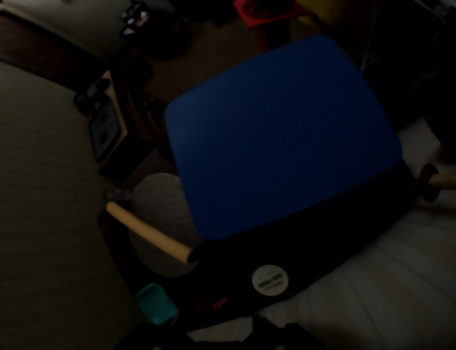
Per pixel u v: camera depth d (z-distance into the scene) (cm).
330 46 16.9
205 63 130.9
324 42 17.1
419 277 8.9
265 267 26.0
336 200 26.0
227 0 113.0
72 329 23.6
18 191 30.7
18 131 36.0
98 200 69.9
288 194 17.5
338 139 16.3
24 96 40.9
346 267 22.7
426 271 8.6
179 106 22.3
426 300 6.0
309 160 17.1
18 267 19.0
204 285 31.4
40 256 29.8
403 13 32.0
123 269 38.5
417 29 19.1
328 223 26.0
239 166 19.2
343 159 16.0
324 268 25.4
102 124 82.0
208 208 19.9
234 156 19.5
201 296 31.4
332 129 16.6
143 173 37.8
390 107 86.2
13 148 32.0
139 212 36.2
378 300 11.6
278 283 25.1
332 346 10.2
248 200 18.6
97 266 49.7
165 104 138.7
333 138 16.5
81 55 117.2
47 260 31.7
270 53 19.2
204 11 117.1
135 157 92.0
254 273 26.4
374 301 11.9
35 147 45.1
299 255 26.9
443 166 16.8
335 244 25.3
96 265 49.6
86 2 79.0
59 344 15.1
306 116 17.5
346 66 16.2
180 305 32.7
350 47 55.7
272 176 18.1
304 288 26.0
